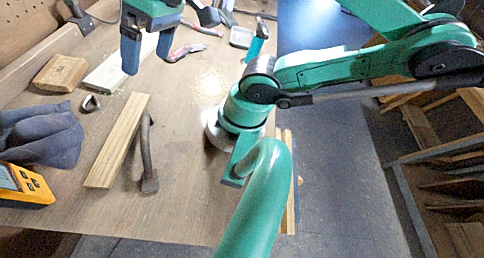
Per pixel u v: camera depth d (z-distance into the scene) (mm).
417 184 1491
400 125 2197
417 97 2070
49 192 309
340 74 247
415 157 1491
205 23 204
